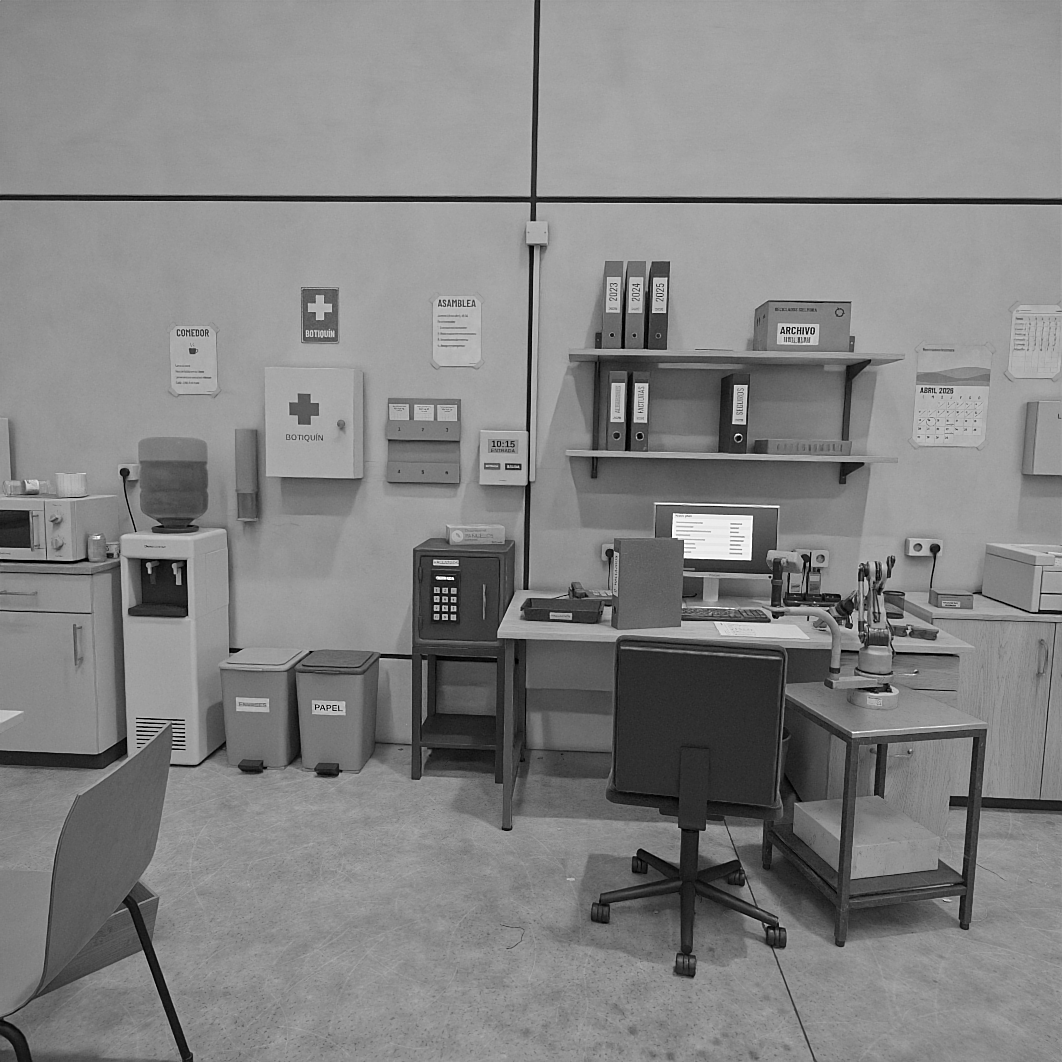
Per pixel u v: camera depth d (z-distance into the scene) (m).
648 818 2.938
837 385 3.331
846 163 3.238
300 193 3.376
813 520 3.394
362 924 2.257
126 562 3.223
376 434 3.464
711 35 3.216
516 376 3.403
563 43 3.252
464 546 3.215
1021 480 3.328
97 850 1.364
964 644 2.652
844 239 3.269
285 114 3.345
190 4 3.321
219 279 3.433
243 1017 1.885
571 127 3.285
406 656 3.572
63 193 3.434
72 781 3.149
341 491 3.499
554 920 2.295
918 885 2.248
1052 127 3.179
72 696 3.192
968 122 3.195
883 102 3.205
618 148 3.282
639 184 3.292
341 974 2.044
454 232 3.356
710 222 3.292
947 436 3.324
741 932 2.257
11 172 3.437
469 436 3.442
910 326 3.289
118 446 3.536
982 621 2.963
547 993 1.989
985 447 3.322
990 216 3.227
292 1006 1.925
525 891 2.441
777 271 3.297
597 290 3.347
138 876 1.588
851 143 3.228
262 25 3.313
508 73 3.277
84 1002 1.924
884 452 3.348
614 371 3.113
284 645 3.588
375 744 3.599
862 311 3.294
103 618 3.230
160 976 1.696
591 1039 1.838
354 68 3.310
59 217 3.445
